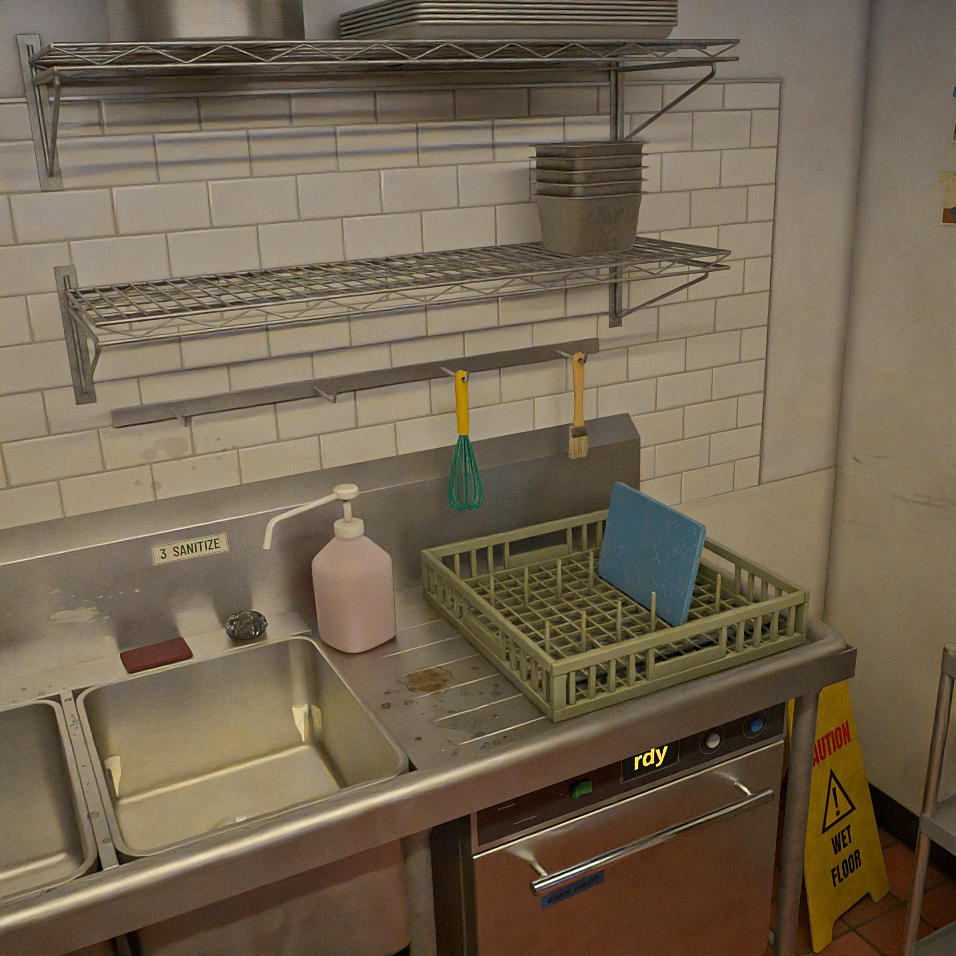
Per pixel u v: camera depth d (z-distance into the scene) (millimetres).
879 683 2566
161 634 1824
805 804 1868
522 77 1895
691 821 1660
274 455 1880
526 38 1526
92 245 1637
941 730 1835
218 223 1717
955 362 2196
